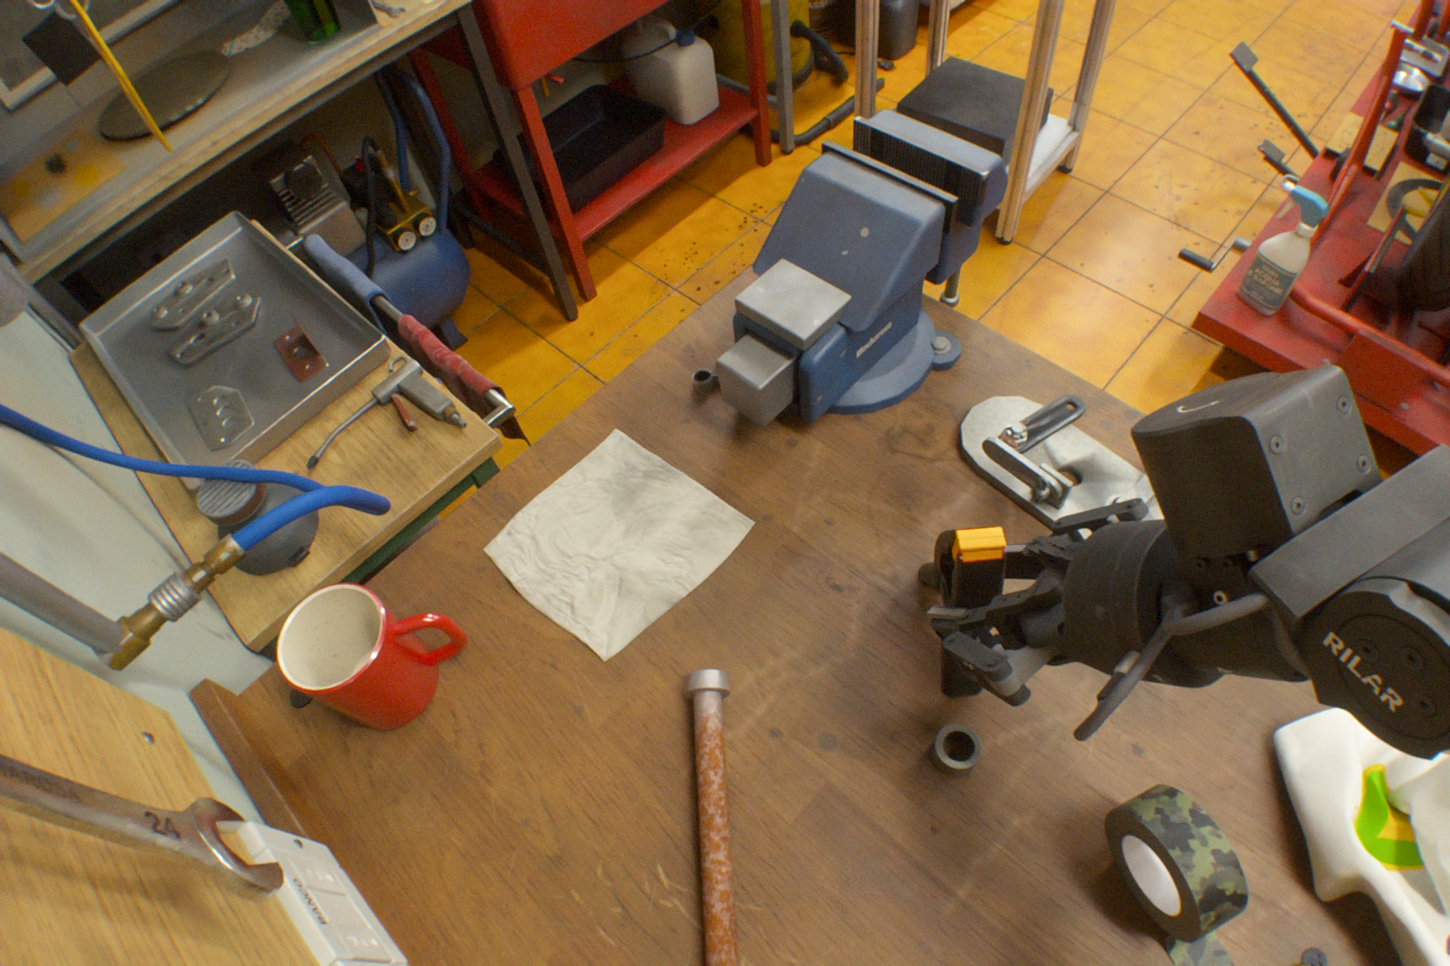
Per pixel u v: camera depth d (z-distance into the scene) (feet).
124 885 0.913
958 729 1.686
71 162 3.954
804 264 2.018
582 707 1.890
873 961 1.537
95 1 4.006
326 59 4.138
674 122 7.097
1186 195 6.726
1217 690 1.721
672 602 2.001
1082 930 1.513
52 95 4.178
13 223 3.721
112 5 4.090
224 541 1.628
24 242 3.607
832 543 2.037
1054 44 5.142
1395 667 0.699
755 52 6.569
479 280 7.202
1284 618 0.791
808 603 1.958
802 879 1.635
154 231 5.584
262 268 3.789
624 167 6.651
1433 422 4.527
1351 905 1.449
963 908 1.567
